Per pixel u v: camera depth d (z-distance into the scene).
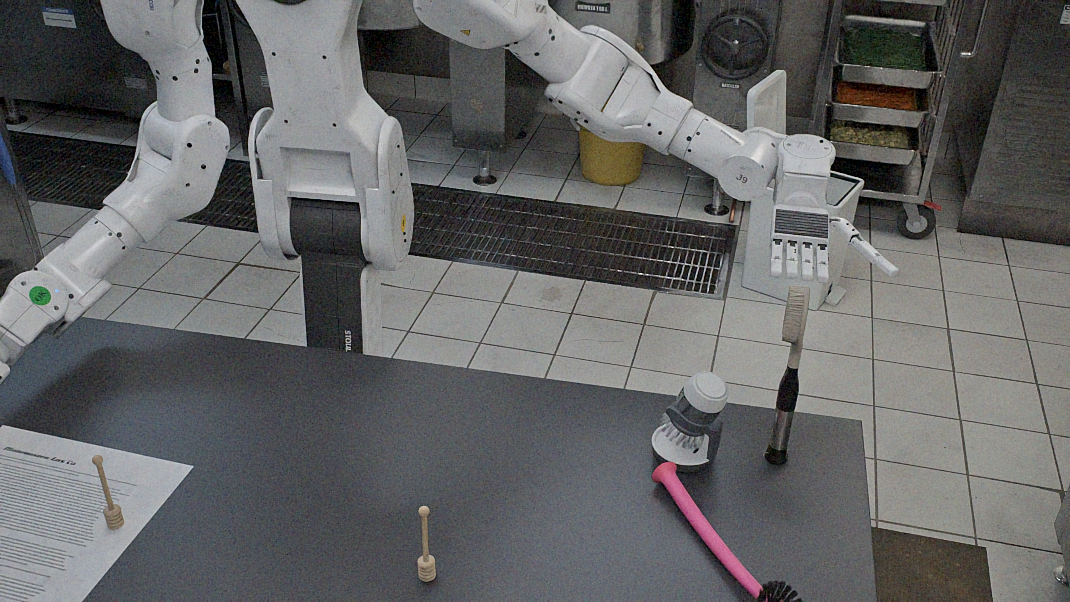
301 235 1.657
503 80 3.563
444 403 1.501
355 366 1.572
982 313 3.171
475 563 1.247
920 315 3.157
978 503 2.481
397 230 1.664
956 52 3.150
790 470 1.394
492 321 3.096
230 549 1.260
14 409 1.475
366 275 1.704
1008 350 3.011
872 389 2.847
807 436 1.453
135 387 1.521
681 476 1.380
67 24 3.821
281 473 1.373
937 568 2.304
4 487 1.343
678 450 1.399
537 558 1.256
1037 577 2.290
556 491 1.353
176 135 1.563
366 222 1.635
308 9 1.418
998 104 3.284
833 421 1.481
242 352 1.597
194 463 1.387
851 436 1.454
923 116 3.310
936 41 3.459
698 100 3.430
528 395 1.520
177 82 1.551
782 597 1.157
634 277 3.337
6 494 1.332
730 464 1.402
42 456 1.393
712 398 1.319
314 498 1.335
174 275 3.281
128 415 1.468
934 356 2.980
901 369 2.925
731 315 3.140
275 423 1.458
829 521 1.315
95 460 1.228
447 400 1.507
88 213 3.612
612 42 1.549
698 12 4.032
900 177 3.538
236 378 1.543
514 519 1.310
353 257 1.678
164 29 1.460
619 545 1.275
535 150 4.098
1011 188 3.412
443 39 4.356
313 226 1.647
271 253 1.681
